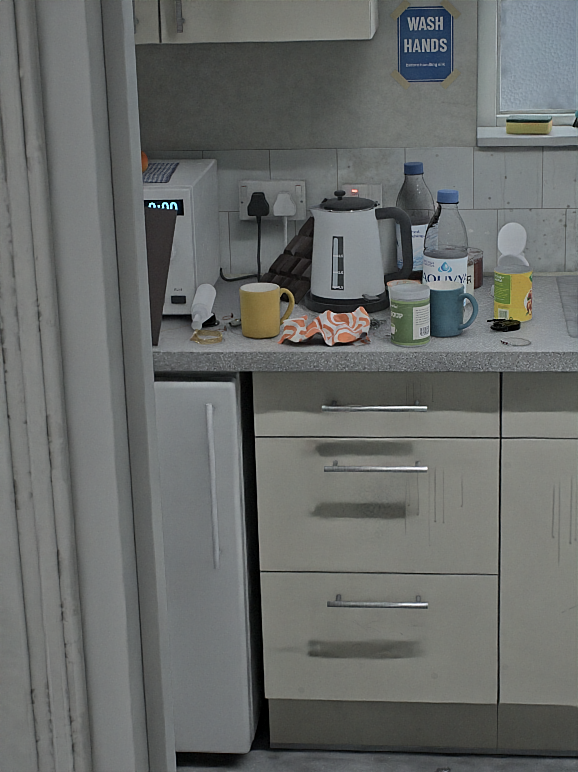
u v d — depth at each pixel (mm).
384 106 3524
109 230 892
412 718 3382
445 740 3390
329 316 3145
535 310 3298
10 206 860
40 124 850
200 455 3146
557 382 3066
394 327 3067
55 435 898
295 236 3533
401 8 3456
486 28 3579
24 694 945
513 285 3187
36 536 916
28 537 919
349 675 3296
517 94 3644
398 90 3511
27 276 870
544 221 3555
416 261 3512
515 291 3190
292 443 3159
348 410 3081
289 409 3139
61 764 958
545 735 3362
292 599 3259
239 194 3570
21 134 848
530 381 3071
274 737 3430
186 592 3237
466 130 3521
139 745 977
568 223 3550
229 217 3626
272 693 3326
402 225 3314
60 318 888
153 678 987
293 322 3116
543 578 3188
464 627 3237
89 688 955
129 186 897
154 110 3580
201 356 3083
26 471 907
